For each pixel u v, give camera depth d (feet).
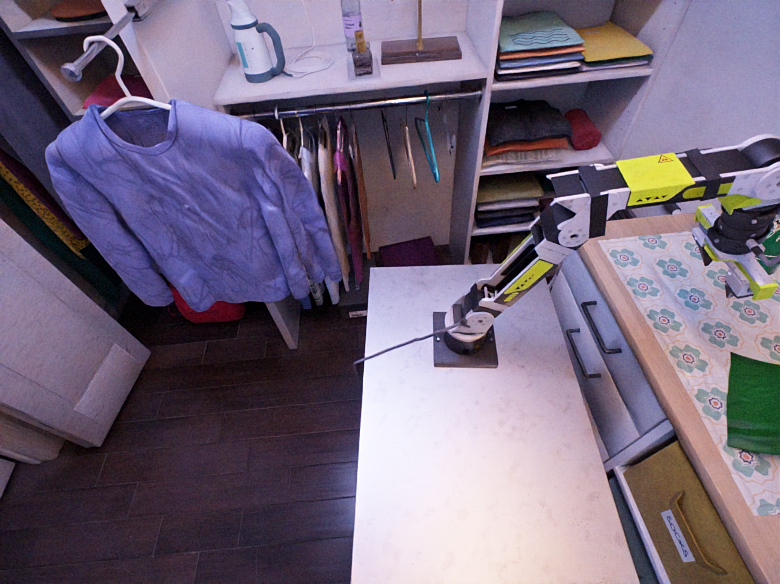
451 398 2.686
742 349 2.387
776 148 1.617
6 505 4.991
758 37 2.943
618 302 2.666
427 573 2.086
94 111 2.521
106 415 5.424
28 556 4.617
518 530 2.180
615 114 4.671
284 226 3.239
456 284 3.314
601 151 4.883
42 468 5.256
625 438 2.771
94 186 2.887
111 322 5.451
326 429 5.329
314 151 4.686
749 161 1.671
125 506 4.889
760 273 1.893
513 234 6.985
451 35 4.502
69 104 3.601
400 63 4.096
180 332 6.520
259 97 3.876
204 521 4.724
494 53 3.721
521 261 2.350
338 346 6.143
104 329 5.339
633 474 2.762
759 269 1.906
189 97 3.376
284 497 4.832
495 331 2.998
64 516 4.864
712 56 3.351
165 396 5.802
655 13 3.869
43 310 4.496
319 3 4.273
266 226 3.412
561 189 1.811
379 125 5.431
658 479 2.492
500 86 3.984
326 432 5.304
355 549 2.175
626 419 2.735
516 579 2.045
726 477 1.963
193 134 2.602
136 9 2.598
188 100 3.352
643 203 1.732
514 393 2.679
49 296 4.582
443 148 5.789
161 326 6.625
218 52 4.137
